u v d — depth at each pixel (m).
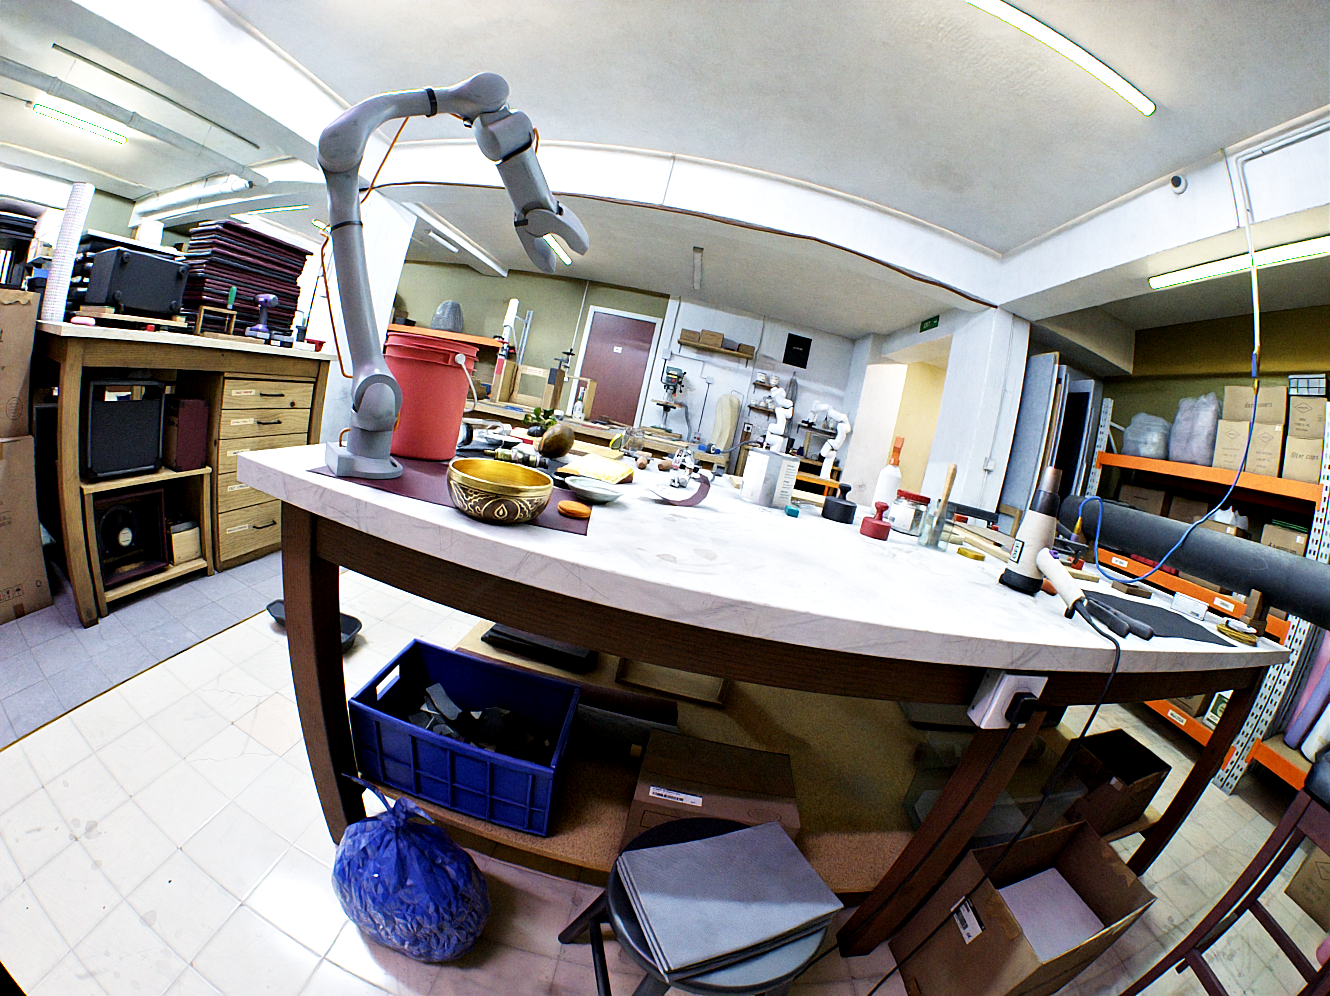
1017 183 1.765
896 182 2.259
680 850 0.454
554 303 5.478
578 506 0.613
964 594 0.619
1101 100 0.930
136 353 0.789
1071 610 0.563
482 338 4.936
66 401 0.535
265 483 0.457
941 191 2.166
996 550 1.052
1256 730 0.748
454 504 0.525
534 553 0.450
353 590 1.671
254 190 2.687
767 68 1.604
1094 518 1.317
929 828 0.584
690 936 0.328
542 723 0.930
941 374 5.387
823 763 1.062
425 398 0.682
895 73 1.382
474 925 0.481
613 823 0.761
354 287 0.476
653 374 5.539
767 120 2.032
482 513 0.481
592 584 0.452
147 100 1.101
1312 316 0.813
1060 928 0.405
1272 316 1.155
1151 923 0.387
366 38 1.383
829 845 0.764
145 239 0.902
